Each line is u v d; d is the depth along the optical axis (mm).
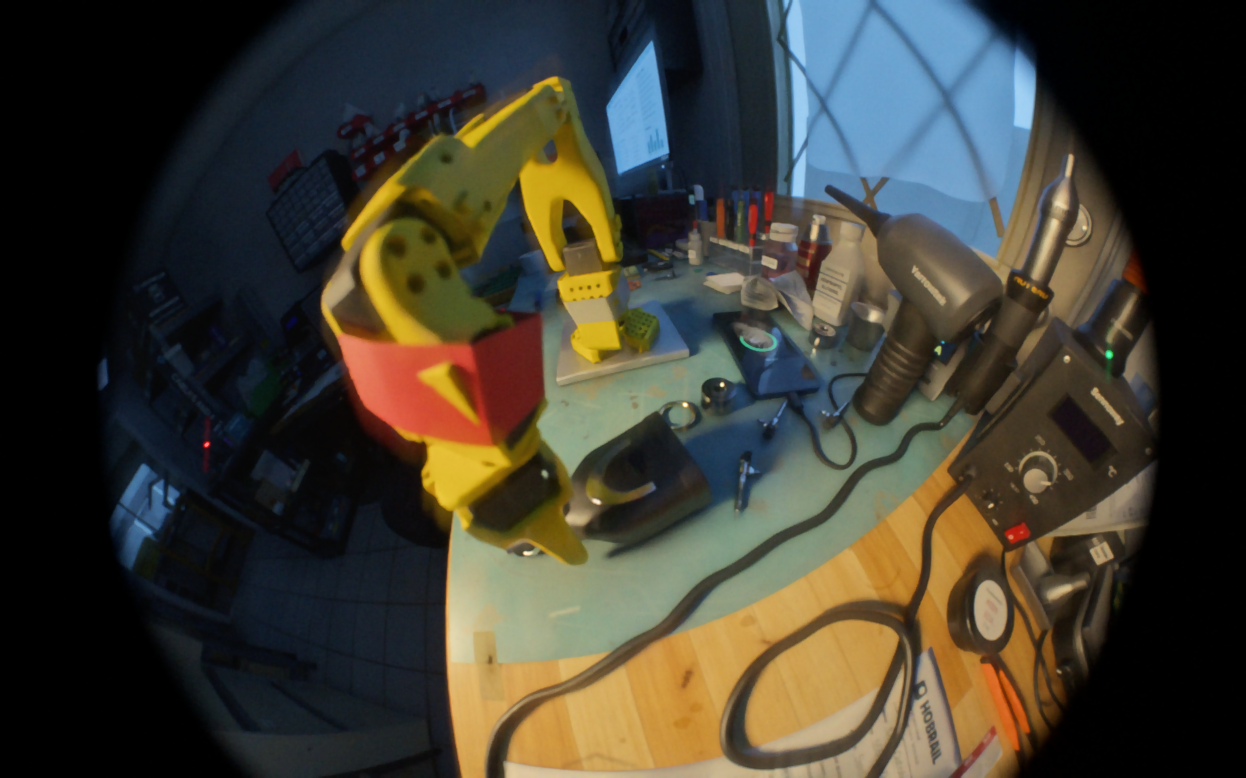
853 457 156
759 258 728
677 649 107
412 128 494
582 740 73
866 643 77
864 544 118
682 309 361
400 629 651
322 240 580
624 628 118
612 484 140
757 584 121
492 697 89
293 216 416
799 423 193
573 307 207
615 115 527
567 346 316
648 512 126
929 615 69
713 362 265
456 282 54
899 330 124
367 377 56
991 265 126
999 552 61
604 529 128
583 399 258
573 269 191
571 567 148
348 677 420
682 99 569
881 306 386
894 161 196
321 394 662
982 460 86
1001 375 73
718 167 626
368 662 506
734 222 412
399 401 57
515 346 65
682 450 136
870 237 337
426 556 907
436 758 282
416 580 822
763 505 154
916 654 57
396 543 960
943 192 148
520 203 967
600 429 227
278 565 772
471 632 118
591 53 503
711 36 268
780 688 78
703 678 93
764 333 273
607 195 145
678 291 411
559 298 441
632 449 149
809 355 249
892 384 143
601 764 62
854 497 139
